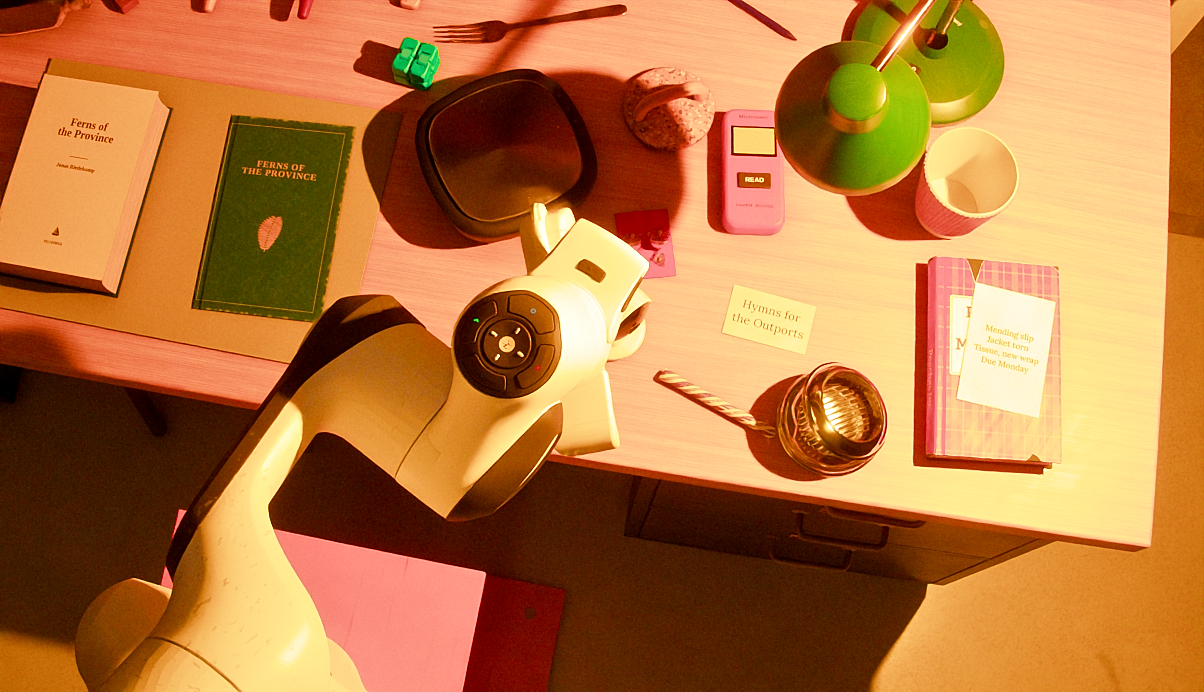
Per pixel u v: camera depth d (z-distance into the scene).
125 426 2.363
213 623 0.799
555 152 1.482
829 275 1.513
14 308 1.483
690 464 1.452
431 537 2.321
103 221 1.459
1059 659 2.278
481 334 0.904
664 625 2.287
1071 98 1.579
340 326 0.954
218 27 1.585
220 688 0.773
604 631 2.283
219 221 1.512
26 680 2.237
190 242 1.507
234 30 1.584
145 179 1.519
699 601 2.299
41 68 1.568
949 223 1.463
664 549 2.322
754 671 2.268
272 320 1.484
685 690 2.258
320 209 1.518
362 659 1.457
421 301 1.496
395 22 1.589
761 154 1.524
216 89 1.559
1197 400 2.409
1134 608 2.304
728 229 1.515
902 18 1.569
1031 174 1.551
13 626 2.262
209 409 2.375
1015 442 1.431
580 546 2.321
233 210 1.516
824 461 1.438
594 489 2.349
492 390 0.901
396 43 1.582
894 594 2.307
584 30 1.590
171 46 1.577
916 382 1.481
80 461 2.344
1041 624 2.295
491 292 0.913
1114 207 1.542
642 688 2.258
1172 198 2.518
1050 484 1.452
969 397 1.443
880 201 1.538
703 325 1.494
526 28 1.590
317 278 1.496
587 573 2.309
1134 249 1.528
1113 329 1.501
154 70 1.568
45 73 1.566
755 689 2.260
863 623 2.292
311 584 1.478
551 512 2.337
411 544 2.317
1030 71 1.588
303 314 1.484
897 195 1.540
